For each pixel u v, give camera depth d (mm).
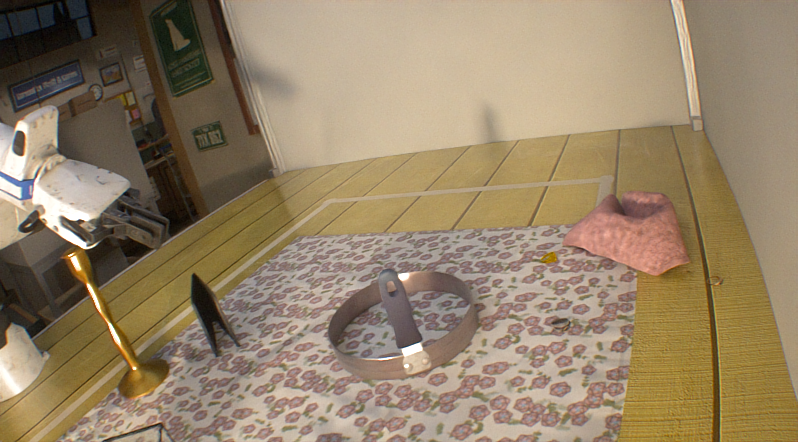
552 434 352
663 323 426
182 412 501
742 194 534
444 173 1082
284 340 603
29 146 407
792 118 277
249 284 800
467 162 1113
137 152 2989
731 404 296
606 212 571
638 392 359
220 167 2773
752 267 439
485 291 586
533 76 1088
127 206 477
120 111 2855
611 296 496
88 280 521
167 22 2450
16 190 415
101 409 531
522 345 471
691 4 695
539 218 734
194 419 484
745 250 473
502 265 632
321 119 1425
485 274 624
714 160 736
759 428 259
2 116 4823
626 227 529
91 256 3151
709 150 784
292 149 1531
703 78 770
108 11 6275
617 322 453
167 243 1196
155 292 888
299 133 1488
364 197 1076
